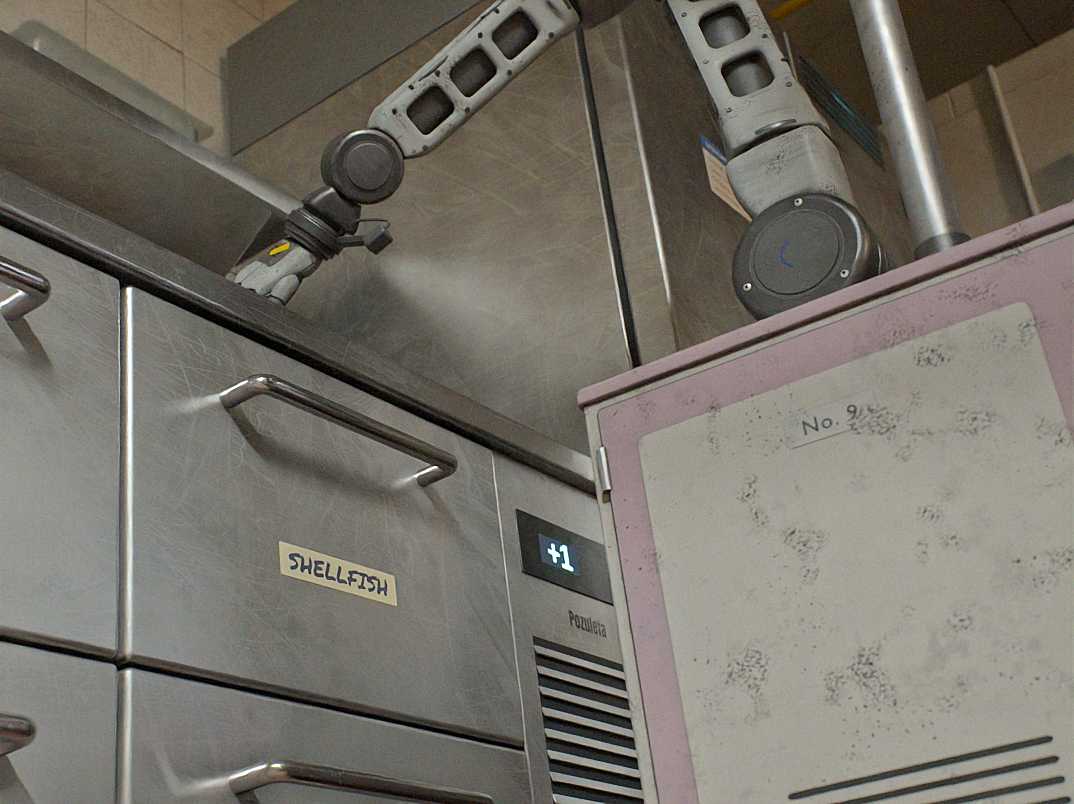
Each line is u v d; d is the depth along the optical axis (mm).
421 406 1530
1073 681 837
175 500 1204
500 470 1631
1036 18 4039
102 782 1049
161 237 2291
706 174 2204
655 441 1027
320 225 1552
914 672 883
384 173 1550
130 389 1210
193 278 1305
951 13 3975
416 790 1237
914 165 1020
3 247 1155
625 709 1663
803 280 1319
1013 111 3483
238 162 2581
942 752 859
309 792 1209
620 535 1017
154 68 2553
